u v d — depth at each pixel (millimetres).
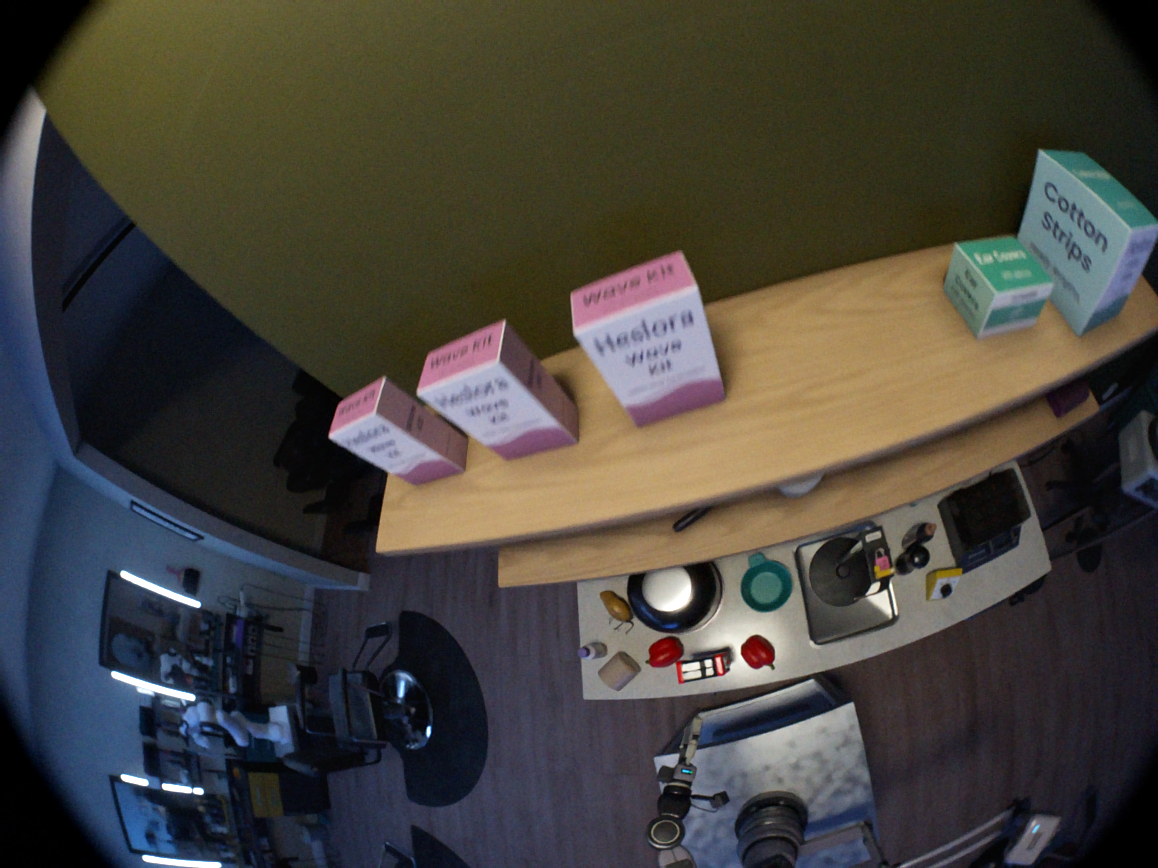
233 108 155
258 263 308
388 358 477
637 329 277
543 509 389
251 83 144
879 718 1023
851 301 355
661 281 264
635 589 835
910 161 250
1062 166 116
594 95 235
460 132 250
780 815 515
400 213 307
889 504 483
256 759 1270
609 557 643
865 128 233
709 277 405
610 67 214
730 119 250
